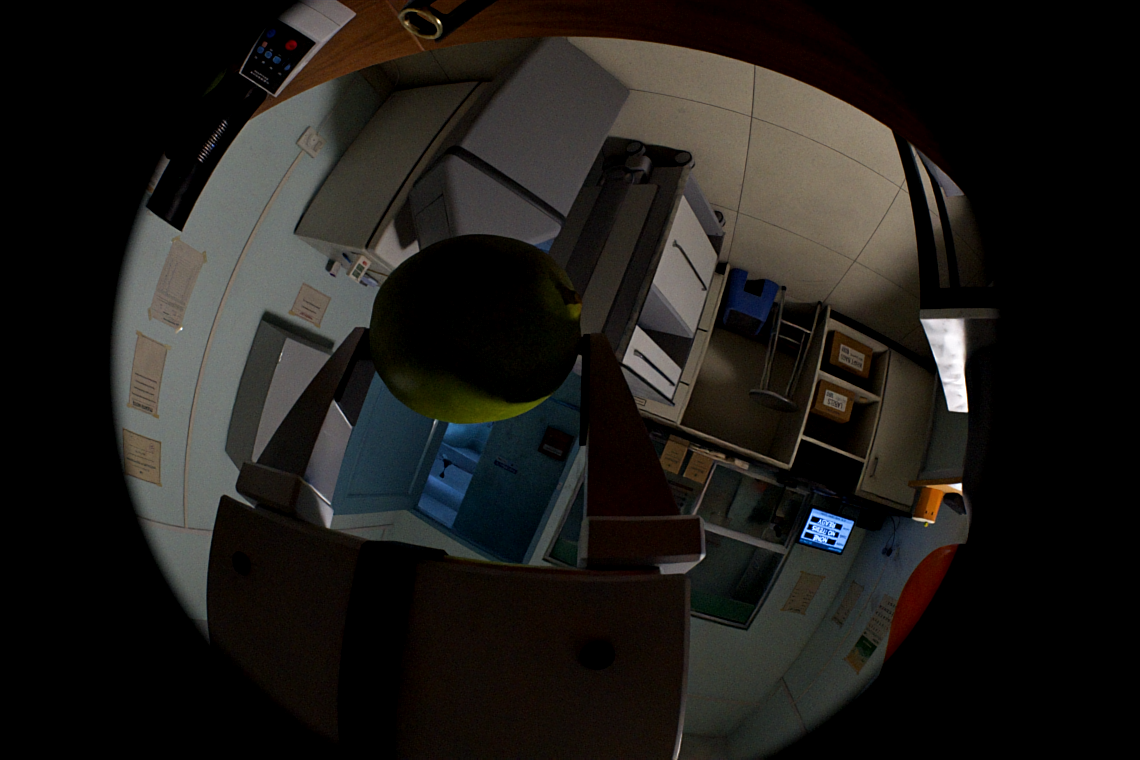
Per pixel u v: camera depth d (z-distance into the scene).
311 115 1.128
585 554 0.082
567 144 1.023
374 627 0.057
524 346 0.105
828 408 1.765
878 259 1.240
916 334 1.471
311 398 0.112
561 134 1.008
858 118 0.692
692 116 1.139
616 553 0.082
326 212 1.294
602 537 0.084
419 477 2.699
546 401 4.151
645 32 0.157
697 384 2.435
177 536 0.897
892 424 1.550
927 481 0.899
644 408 1.946
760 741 1.157
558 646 0.059
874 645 0.954
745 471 2.334
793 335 2.333
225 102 0.205
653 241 1.293
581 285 1.251
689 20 0.134
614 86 1.086
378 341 0.113
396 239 1.218
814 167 1.043
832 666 1.229
